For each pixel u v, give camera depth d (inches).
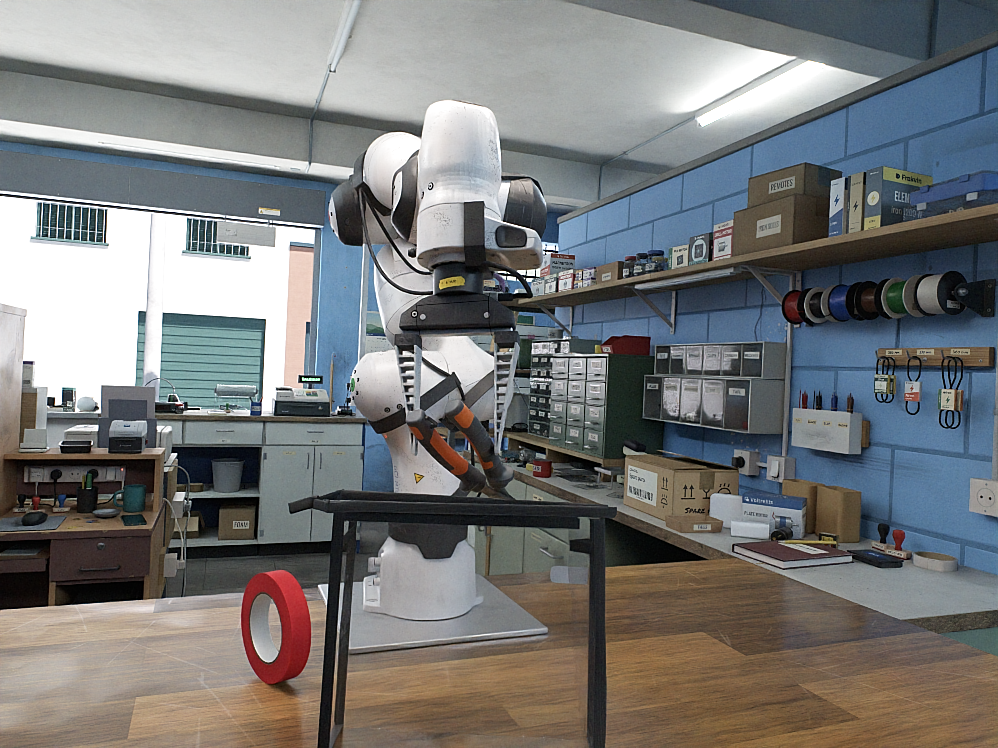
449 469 29.14
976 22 116.65
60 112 165.65
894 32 110.51
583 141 193.28
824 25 105.72
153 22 135.27
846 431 76.06
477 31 133.10
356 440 192.93
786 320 88.41
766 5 102.02
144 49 147.41
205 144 176.48
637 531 92.68
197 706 30.48
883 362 73.17
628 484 88.25
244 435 183.02
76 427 126.25
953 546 67.00
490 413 44.07
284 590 32.28
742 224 83.31
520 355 155.13
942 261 69.24
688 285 104.18
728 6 99.76
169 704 30.54
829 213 71.51
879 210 66.00
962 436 66.60
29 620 39.31
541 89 159.04
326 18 130.67
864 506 76.46
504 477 29.17
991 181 57.55
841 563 64.25
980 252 65.73
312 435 188.90
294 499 187.52
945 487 67.95
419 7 125.17
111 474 109.45
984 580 60.92
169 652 35.89
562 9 123.66
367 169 41.39
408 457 41.70
